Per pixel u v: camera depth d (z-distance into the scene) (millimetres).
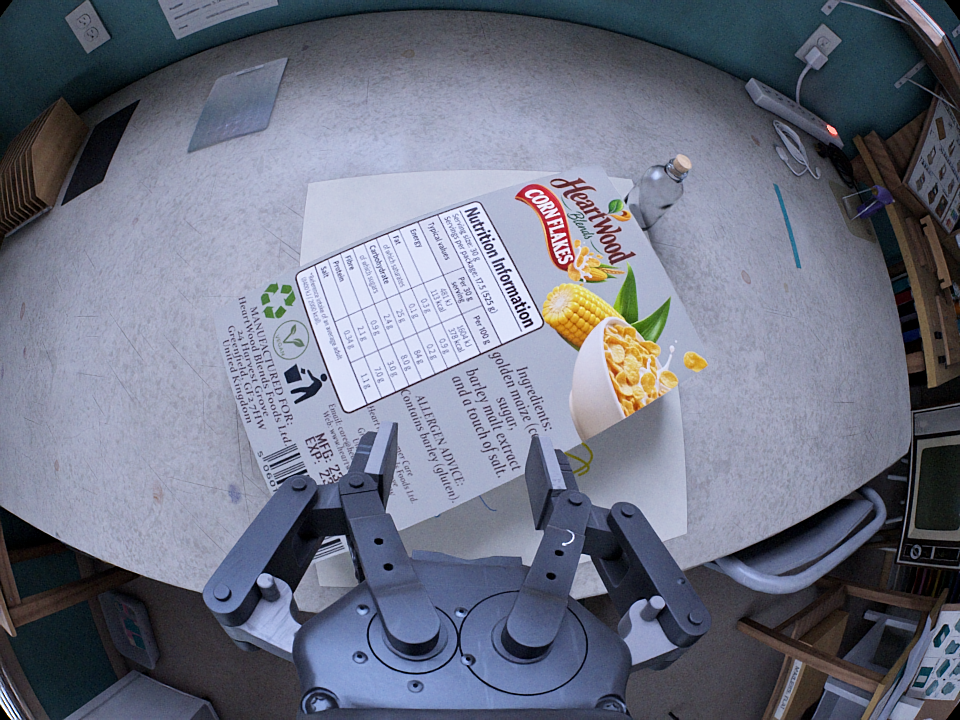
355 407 229
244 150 328
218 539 262
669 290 267
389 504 221
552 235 263
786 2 252
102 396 264
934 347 369
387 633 68
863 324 396
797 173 424
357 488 117
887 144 412
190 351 288
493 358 243
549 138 366
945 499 540
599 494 306
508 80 378
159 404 275
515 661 69
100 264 285
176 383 281
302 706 51
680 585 90
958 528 414
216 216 312
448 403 235
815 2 214
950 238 457
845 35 240
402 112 353
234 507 270
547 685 63
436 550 284
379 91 357
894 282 1260
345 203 327
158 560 245
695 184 381
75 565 659
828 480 339
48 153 229
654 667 81
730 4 315
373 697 56
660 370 255
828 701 713
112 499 247
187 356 286
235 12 318
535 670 67
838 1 175
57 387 253
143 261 294
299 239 317
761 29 340
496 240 258
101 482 248
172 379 281
